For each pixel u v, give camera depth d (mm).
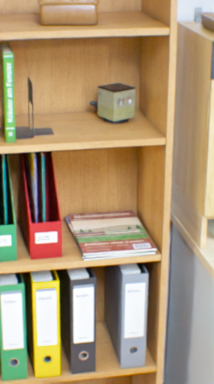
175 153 2545
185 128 2424
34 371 2442
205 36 2194
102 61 2420
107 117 2342
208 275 2298
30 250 2304
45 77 2403
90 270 2407
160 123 2265
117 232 2442
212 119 2201
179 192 2530
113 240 2388
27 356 2532
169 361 2774
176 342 2672
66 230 2503
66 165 2516
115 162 2545
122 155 2541
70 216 2556
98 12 2350
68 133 2251
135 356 2464
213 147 2232
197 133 2314
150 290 2503
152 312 2495
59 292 2560
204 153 2264
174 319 2679
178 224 2546
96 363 2498
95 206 2585
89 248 2335
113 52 2417
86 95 2448
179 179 2521
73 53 2394
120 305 2422
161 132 2262
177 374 2683
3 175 2223
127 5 2374
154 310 2469
